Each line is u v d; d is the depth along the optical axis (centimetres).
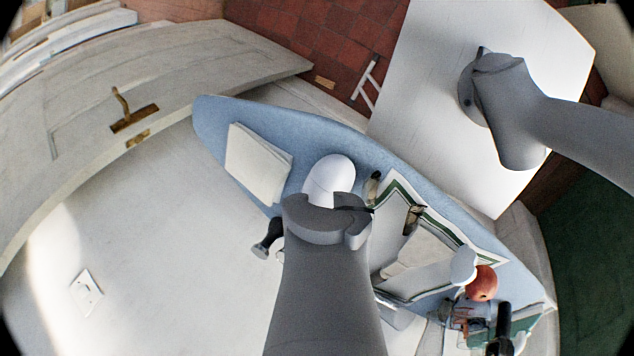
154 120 44.9
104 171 43.1
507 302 32.4
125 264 33.7
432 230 32.9
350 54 101.7
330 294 9.9
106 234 34.7
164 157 56.3
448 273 36.5
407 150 34.8
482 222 101.2
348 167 28.9
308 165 37.2
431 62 25.3
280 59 98.0
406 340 47.5
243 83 71.1
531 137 12.3
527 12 13.1
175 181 53.4
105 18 114.0
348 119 109.4
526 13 13.3
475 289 27.6
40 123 22.0
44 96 24.7
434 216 31.1
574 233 55.8
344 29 94.6
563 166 69.2
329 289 10.3
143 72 53.0
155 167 52.9
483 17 17.6
